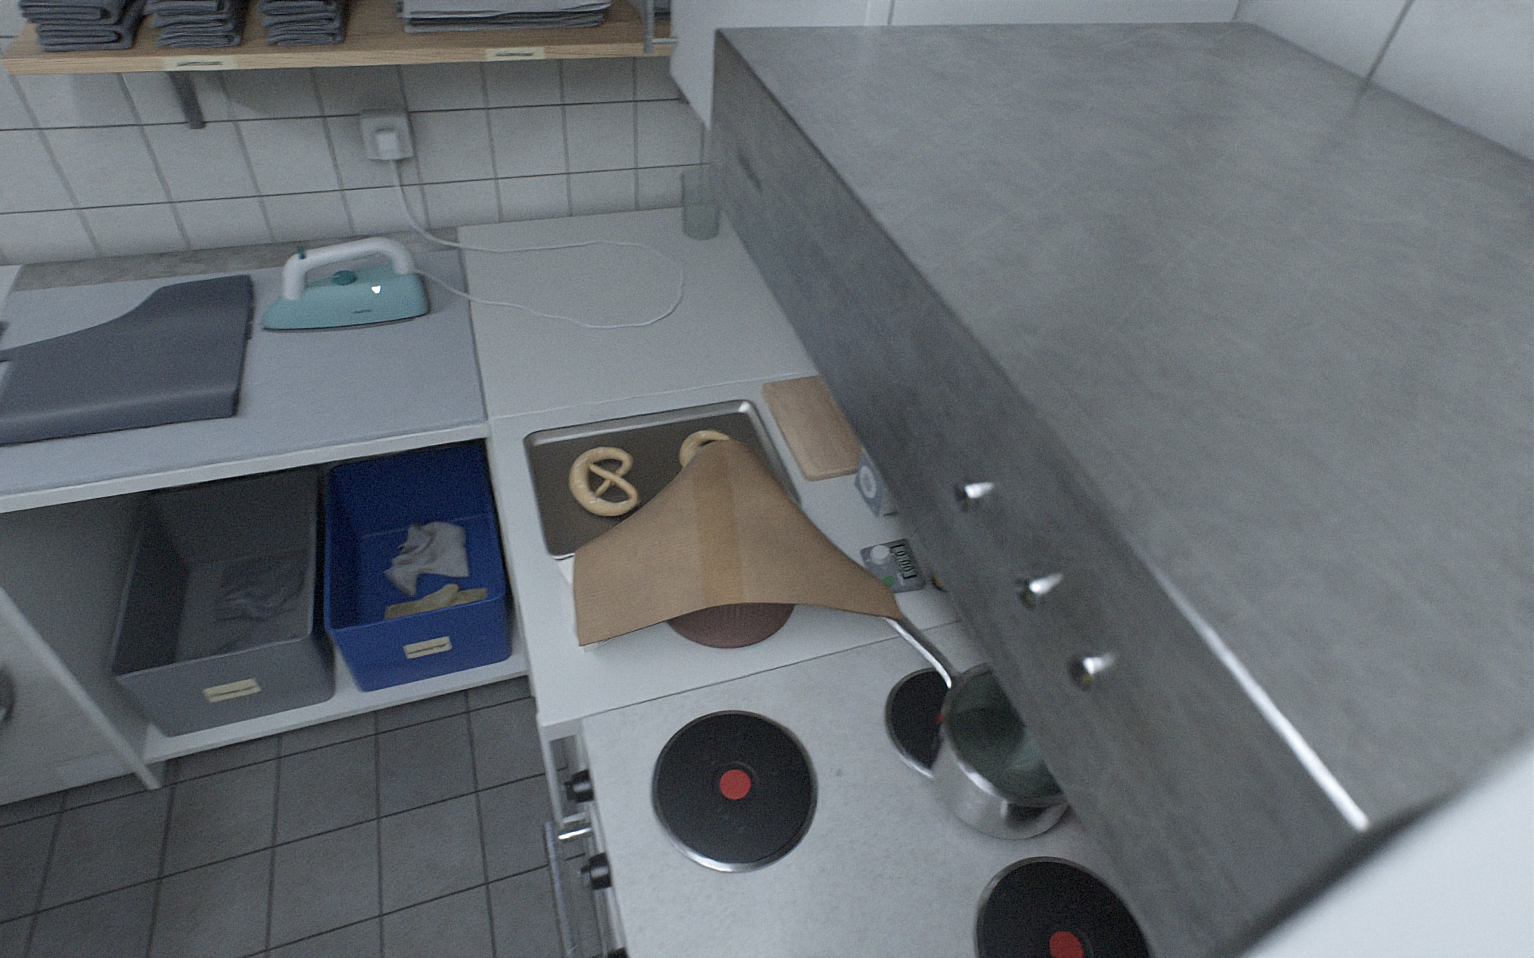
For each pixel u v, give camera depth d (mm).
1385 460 307
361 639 1807
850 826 996
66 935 1634
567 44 1401
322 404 1432
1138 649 272
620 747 1040
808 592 1049
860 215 411
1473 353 366
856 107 495
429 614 1825
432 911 1720
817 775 1038
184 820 1800
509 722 2028
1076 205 431
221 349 1500
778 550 1070
